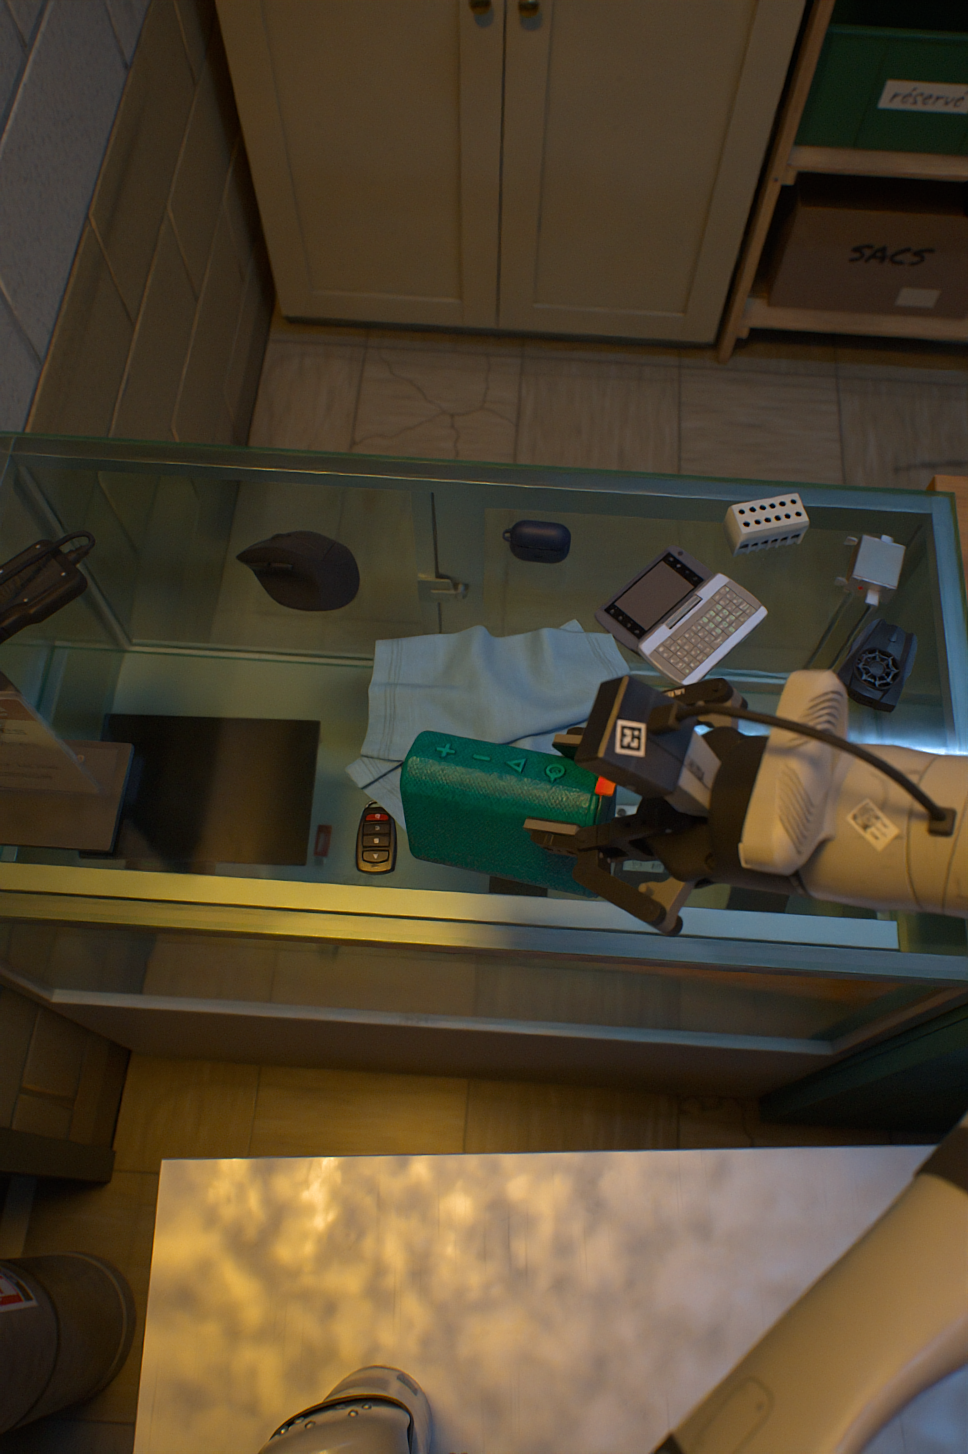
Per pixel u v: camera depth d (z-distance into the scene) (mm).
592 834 593
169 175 1727
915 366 2441
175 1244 992
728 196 2038
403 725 1025
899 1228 369
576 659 1053
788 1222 1010
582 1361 963
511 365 2417
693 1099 1821
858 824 482
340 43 1825
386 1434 673
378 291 2311
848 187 2305
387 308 2342
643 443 2342
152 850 1208
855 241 2173
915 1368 335
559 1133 1796
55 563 1059
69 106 1351
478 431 2345
